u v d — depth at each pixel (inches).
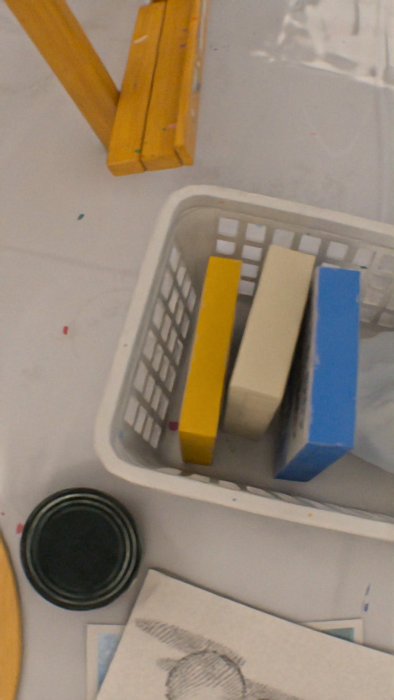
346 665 14.97
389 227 14.54
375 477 16.76
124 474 12.56
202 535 16.49
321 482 16.75
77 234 19.77
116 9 23.89
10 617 15.49
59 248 19.60
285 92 21.92
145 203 20.15
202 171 20.58
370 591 15.84
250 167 20.66
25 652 15.37
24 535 15.34
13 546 16.38
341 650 15.12
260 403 13.35
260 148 20.94
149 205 20.12
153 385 15.54
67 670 15.20
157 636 15.34
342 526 12.13
